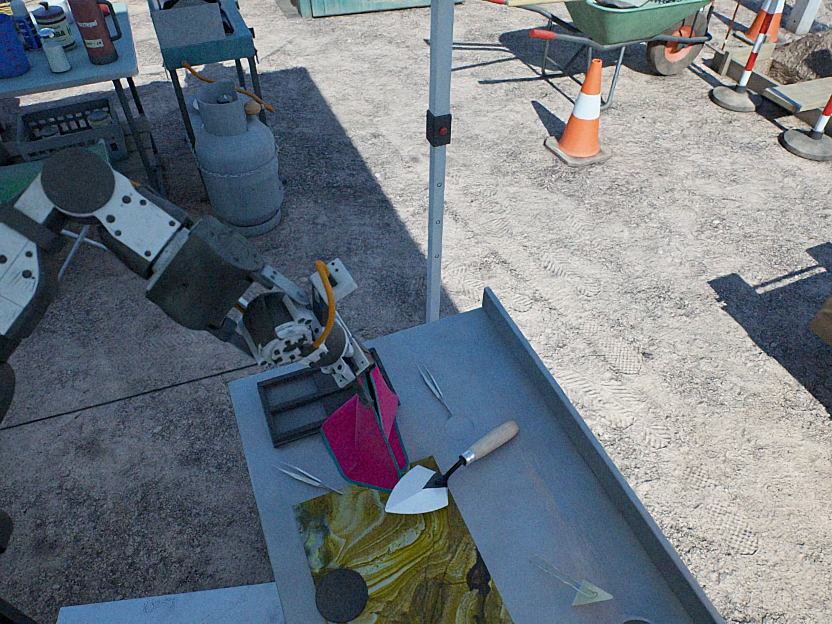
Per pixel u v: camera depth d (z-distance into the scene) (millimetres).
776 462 1772
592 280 2318
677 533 1621
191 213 2601
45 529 1616
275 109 3249
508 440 927
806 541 1605
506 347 1058
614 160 2915
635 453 1793
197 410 1891
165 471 1742
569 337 2114
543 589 772
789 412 1896
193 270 558
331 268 614
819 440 1825
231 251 565
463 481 878
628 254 2427
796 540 1607
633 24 2968
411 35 3961
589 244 2469
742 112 3267
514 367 1026
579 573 786
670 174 2834
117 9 2397
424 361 1035
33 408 1891
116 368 2005
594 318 2178
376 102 3309
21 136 2283
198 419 1868
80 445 1799
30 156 2268
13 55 1935
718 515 1656
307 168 2849
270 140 2286
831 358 2053
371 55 3738
